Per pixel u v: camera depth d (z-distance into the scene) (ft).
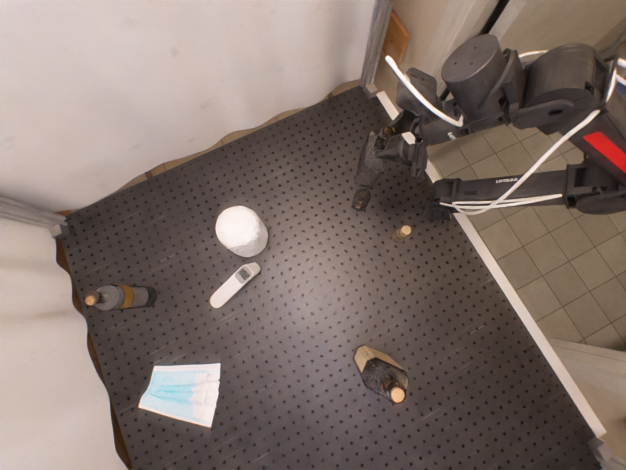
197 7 1.503
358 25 2.170
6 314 1.742
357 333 2.213
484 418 2.088
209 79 1.975
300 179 2.504
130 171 2.407
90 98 1.695
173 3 1.457
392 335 2.212
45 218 2.195
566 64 0.937
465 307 2.264
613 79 0.940
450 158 5.780
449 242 2.384
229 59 1.858
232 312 2.243
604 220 5.501
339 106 2.675
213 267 2.323
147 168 2.483
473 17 2.275
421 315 2.247
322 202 2.457
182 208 2.436
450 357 2.178
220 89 2.088
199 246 2.362
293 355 2.174
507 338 2.212
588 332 5.025
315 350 2.183
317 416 2.080
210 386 2.105
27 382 1.671
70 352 2.024
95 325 2.214
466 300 2.276
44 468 1.542
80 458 1.754
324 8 1.836
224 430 2.055
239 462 2.010
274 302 2.263
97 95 1.694
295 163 2.539
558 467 2.014
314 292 2.283
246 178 2.503
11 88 1.441
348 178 2.509
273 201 2.456
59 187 2.104
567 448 2.042
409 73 1.150
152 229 2.392
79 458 1.748
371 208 2.447
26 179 1.902
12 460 1.414
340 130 2.617
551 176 1.575
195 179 2.498
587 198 1.421
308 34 1.946
